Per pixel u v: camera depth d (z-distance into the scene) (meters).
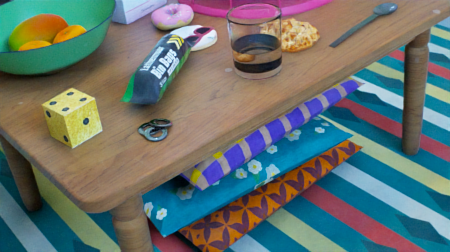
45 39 1.036
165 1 1.212
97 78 0.981
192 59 1.004
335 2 1.147
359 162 1.296
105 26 0.986
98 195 0.732
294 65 0.955
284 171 1.132
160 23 1.089
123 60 1.025
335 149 1.255
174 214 1.029
